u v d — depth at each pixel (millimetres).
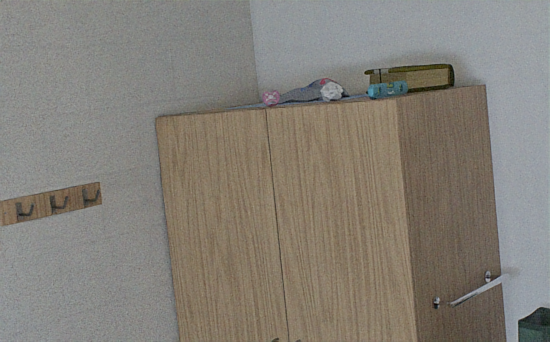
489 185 3474
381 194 3055
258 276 3347
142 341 3454
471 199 3362
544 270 3448
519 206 3468
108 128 3357
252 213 3328
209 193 3416
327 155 3142
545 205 3417
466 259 3321
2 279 2998
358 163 3085
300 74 3887
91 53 3306
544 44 3349
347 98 3339
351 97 3390
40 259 3115
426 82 3333
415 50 3609
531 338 3241
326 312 3217
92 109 3303
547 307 3458
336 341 3210
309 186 3193
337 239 3161
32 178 3099
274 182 3264
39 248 3112
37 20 3131
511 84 3430
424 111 3125
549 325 3406
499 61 3443
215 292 3456
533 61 3377
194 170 3439
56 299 3160
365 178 3078
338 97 3178
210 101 3771
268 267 3320
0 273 2993
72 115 3234
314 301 3237
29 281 3078
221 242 3414
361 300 3140
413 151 3063
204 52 3752
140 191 3467
